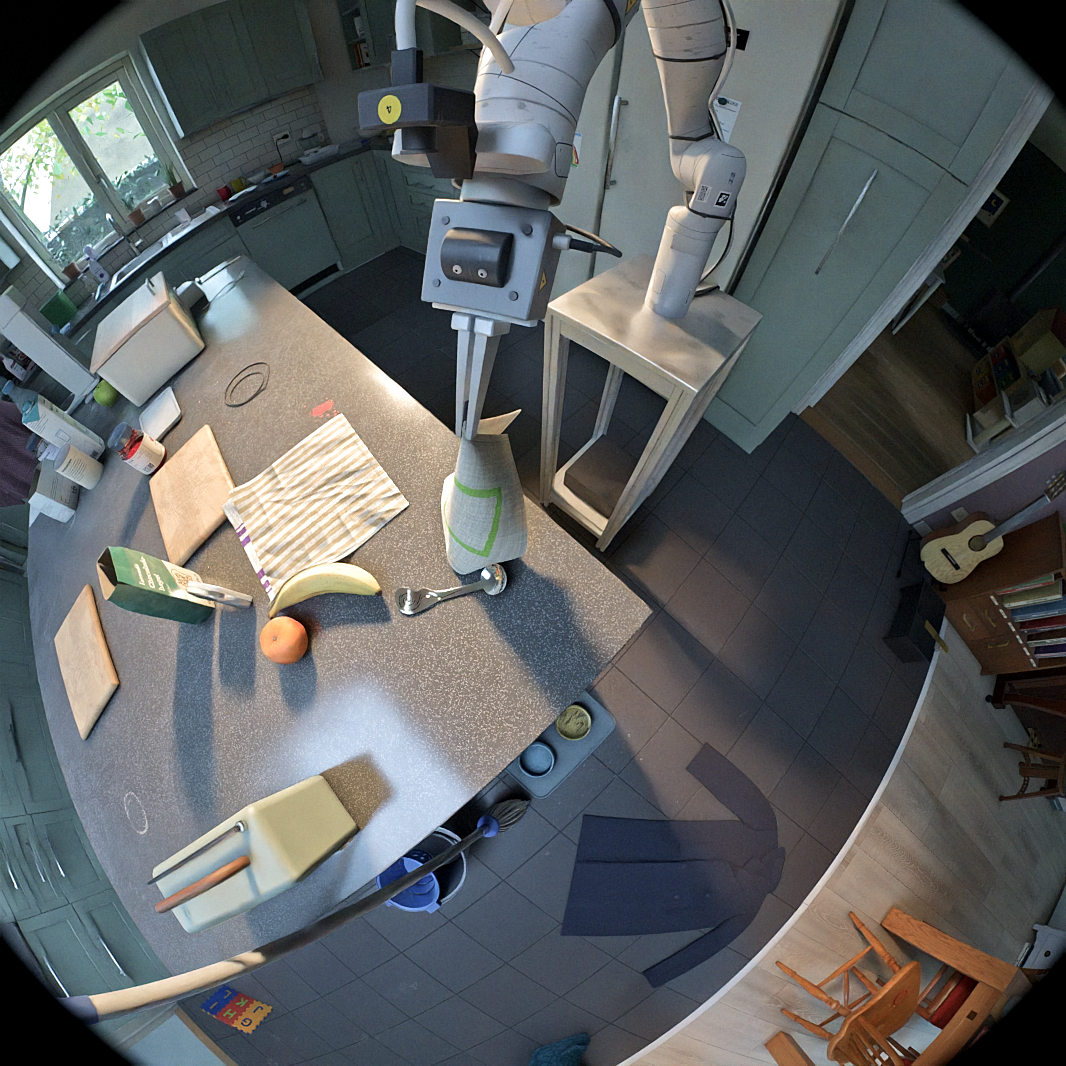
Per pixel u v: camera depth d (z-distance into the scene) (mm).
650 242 1069
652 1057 523
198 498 456
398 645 402
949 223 540
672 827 1002
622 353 580
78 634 350
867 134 366
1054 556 633
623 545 1414
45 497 376
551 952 806
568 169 160
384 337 1883
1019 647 855
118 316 483
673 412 610
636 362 574
